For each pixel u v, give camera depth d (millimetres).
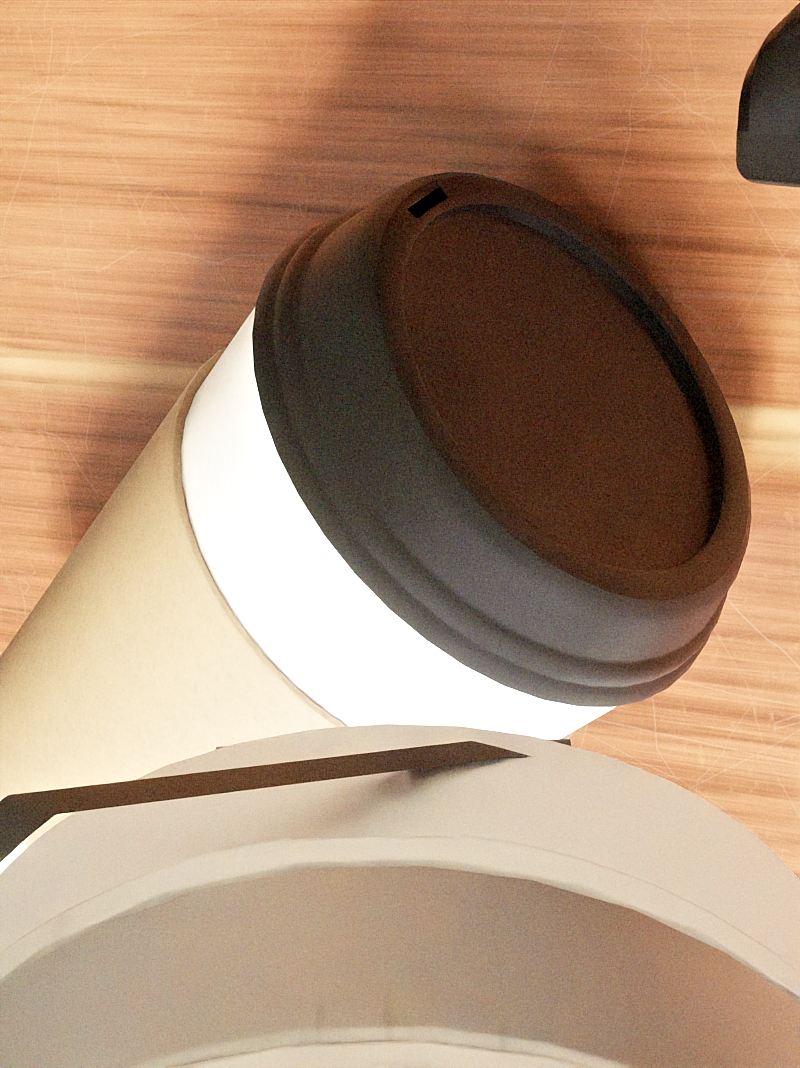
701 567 305
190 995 150
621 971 155
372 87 349
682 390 325
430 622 290
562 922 158
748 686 347
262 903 159
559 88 336
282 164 359
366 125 351
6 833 171
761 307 331
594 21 332
